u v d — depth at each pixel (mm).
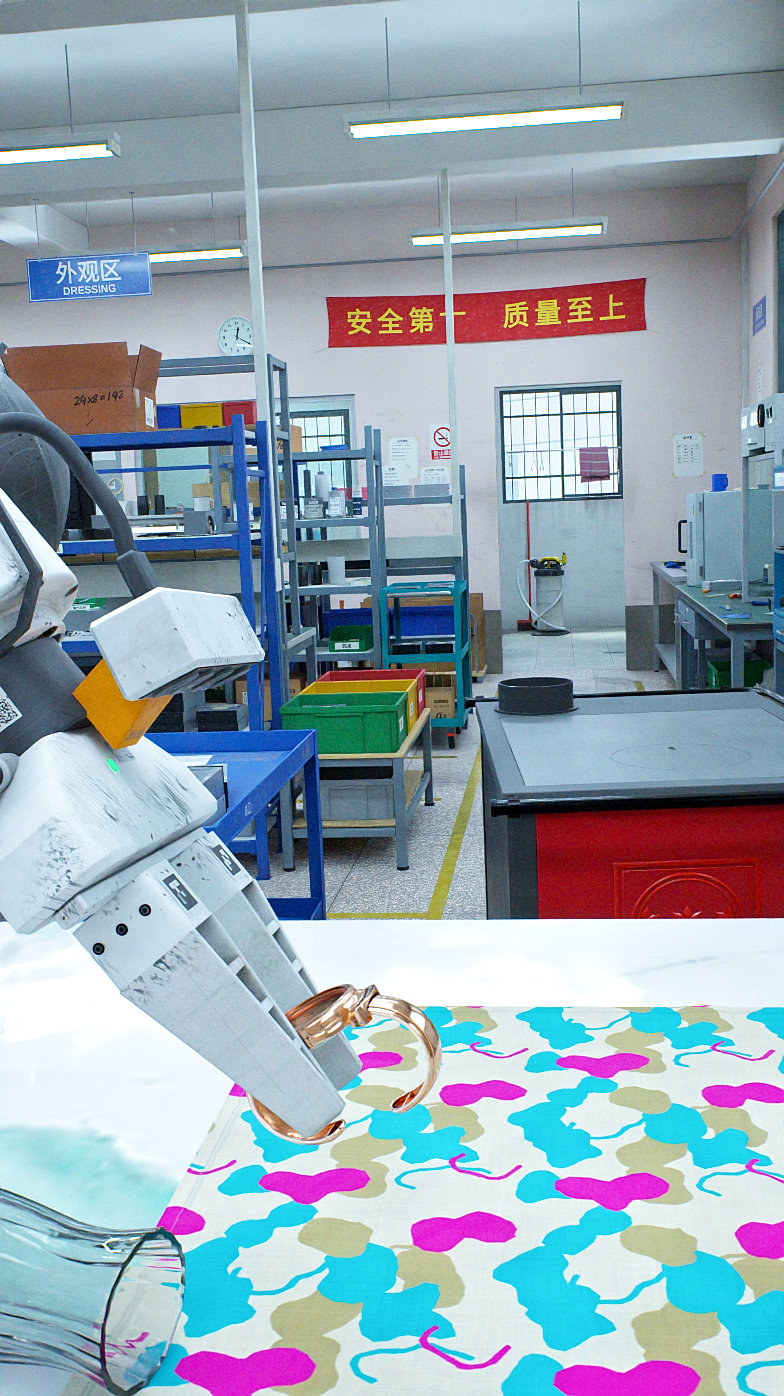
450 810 5647
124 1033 975
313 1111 404
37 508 535
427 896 4423
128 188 7378
